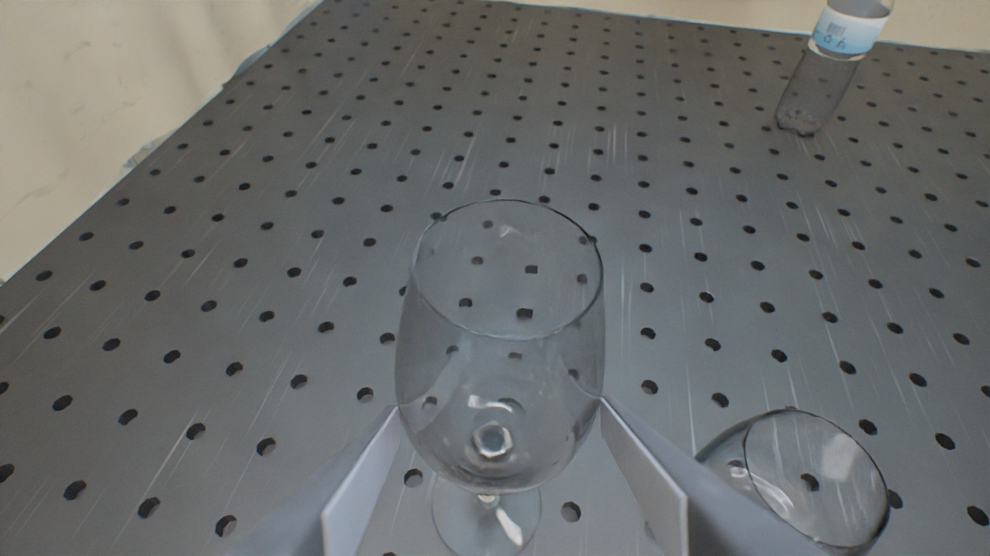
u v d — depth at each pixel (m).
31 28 0.423
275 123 0.597
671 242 0.479
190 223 0.477
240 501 0.310
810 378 0.382
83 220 0.475
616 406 0.165
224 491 0.314
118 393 0.357
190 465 0.324
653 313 0.420
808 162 0.576
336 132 0.588
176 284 0.426
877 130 0.627
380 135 0.587
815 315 0.424
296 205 0.499
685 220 0.501
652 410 0.360
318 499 0.107
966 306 0.435
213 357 0.379
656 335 0.405
